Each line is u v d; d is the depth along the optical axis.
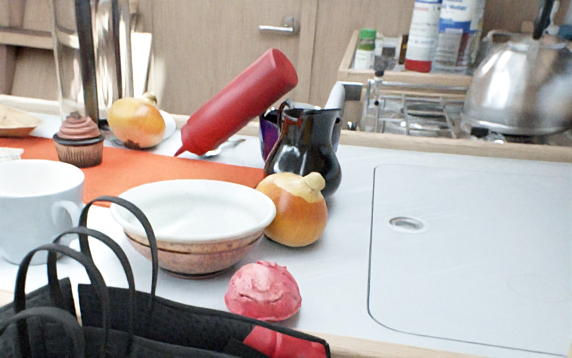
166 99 2.454
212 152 0.914
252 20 2.271
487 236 0.691
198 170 0.838
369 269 0.641
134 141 0.892
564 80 1.094
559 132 1.135
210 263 0.534
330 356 0.440
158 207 0.620
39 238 0.553
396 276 0.595
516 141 1.184
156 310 0.424
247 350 0.427
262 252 0.629
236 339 0.429
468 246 0.665
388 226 0.703
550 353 0.493
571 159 0.939
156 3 2.308
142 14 2.333
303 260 0.617
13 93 2.333
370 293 0.563
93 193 0.741
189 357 0.392
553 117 1.112
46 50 2.341
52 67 2.329
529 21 2.105
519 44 1.120
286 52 2.296
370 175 0.865
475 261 0.633
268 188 0.616
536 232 0.707
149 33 2.357
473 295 0.569
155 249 0.417
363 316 0.526
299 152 0.694
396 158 0.942
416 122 1.237
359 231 0.689
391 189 0.817
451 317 0.532
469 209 0.763
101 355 0.345
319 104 2.352
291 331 0.433
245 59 2.333
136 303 0.423
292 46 2.283
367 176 0.861
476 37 1.602
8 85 2.311
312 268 0.602
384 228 0.699
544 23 1.067
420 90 1.489
